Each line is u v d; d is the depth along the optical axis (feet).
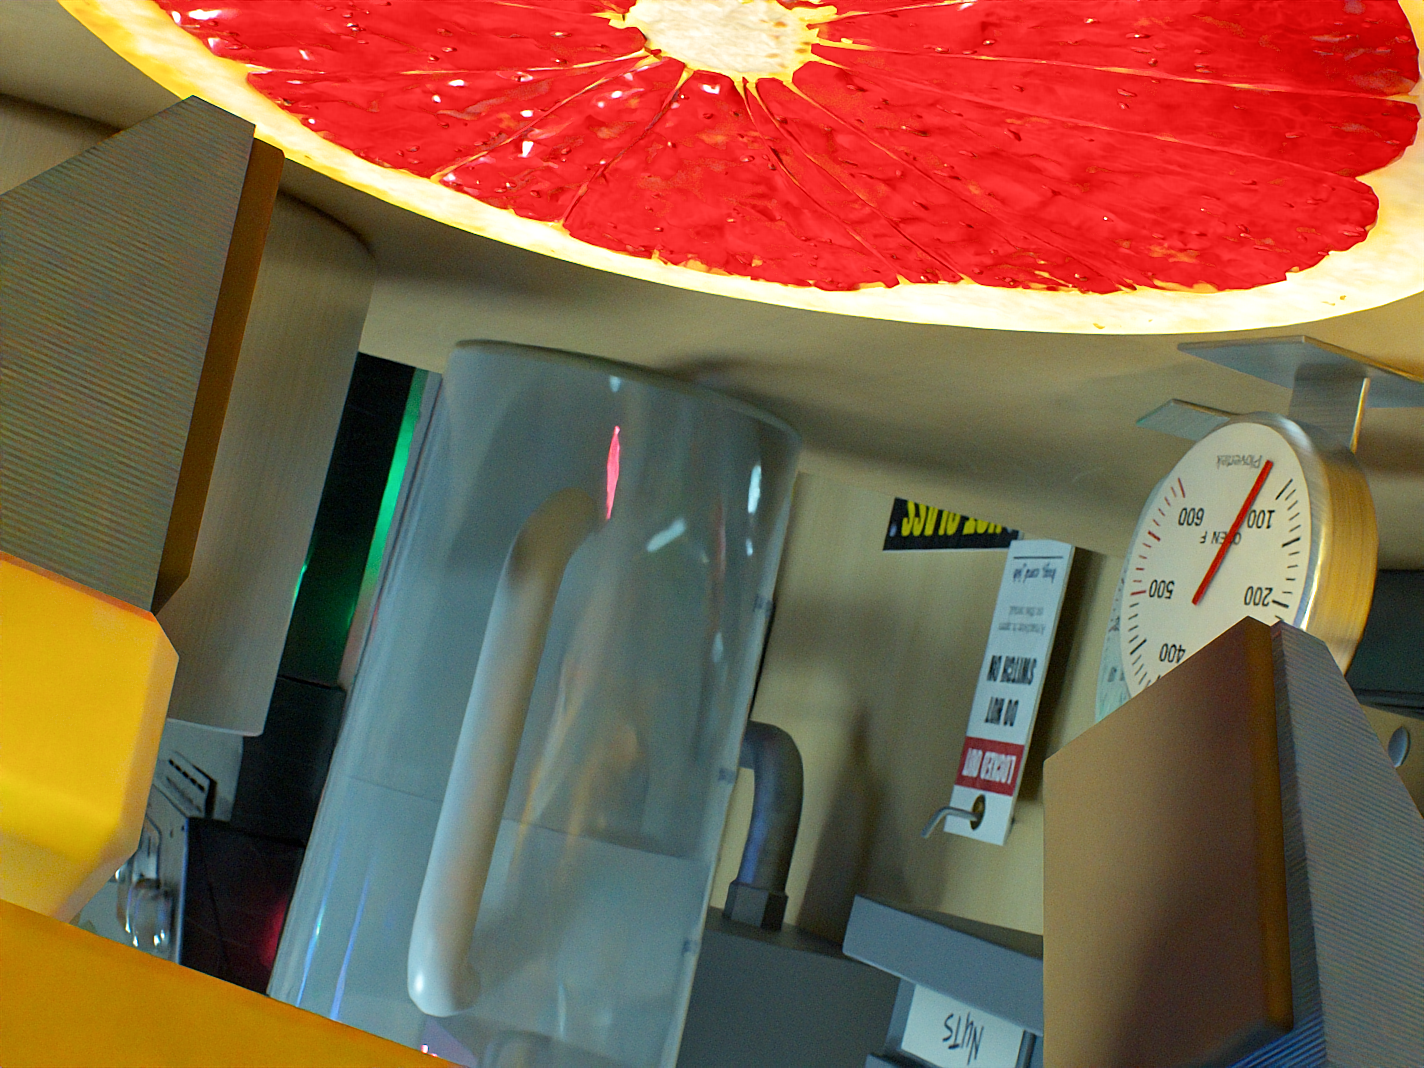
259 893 7.168
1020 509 3.021
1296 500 1.709
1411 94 0.561
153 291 0.408
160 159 0.423
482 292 2.380
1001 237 0.692
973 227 0.689
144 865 8.328
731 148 0.677
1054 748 4.150
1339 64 0.557
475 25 0.638
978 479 2.847
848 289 0.754
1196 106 0.592
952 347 2.081
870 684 5.016
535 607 2.429
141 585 0.377
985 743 4.272
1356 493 1.706
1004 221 0.681
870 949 2.886
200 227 0.420
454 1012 2.492
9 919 0.312
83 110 1.953
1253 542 1.740
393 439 7.259
